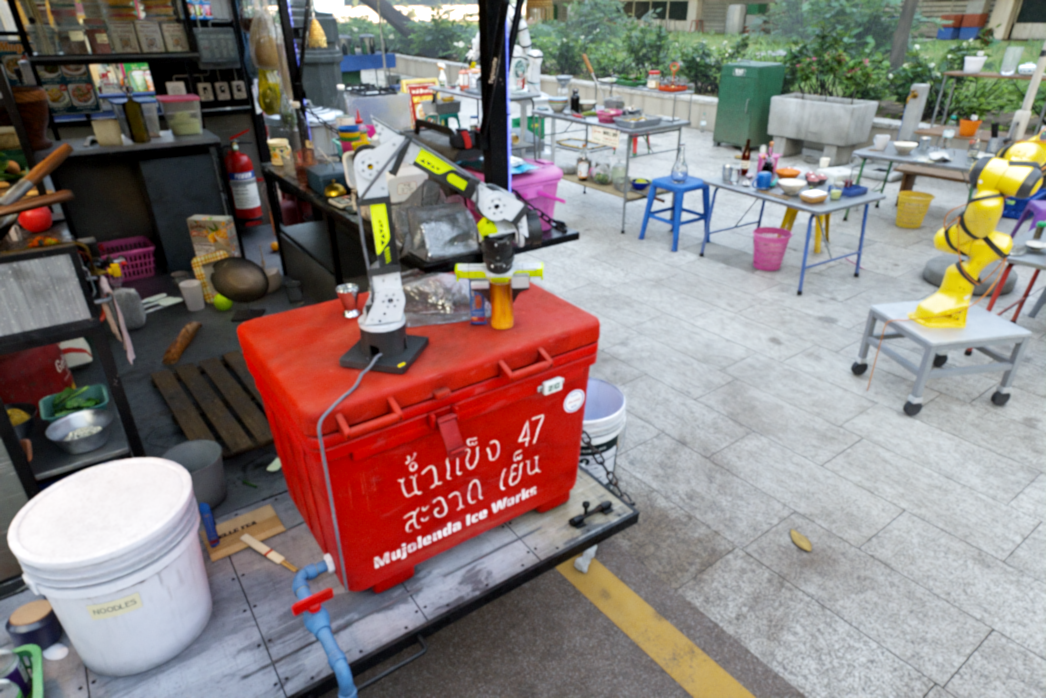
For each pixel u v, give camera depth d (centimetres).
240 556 167.9
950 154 493.9
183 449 186.3
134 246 349.0
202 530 176.3
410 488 145.2
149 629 136.1
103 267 196.0
